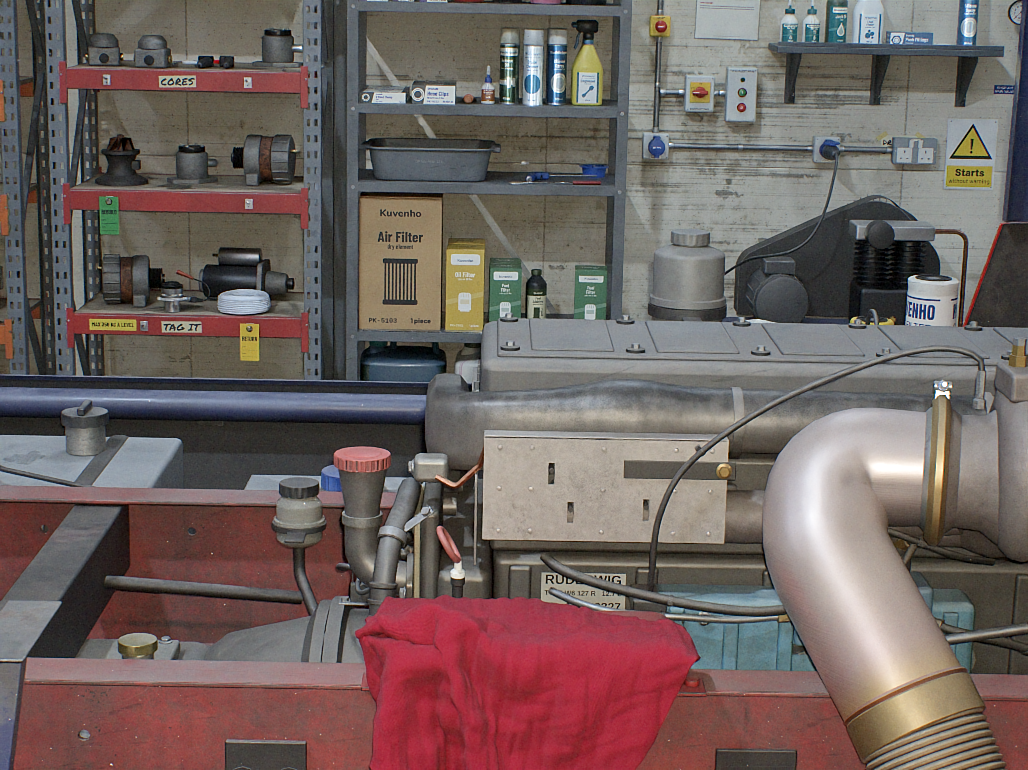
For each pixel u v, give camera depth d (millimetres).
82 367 6514
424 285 6300
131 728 2314
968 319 3736
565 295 6668
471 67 6495
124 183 6193
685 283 2963
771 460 2501
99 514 3019
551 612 2334
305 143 6050
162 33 6465
